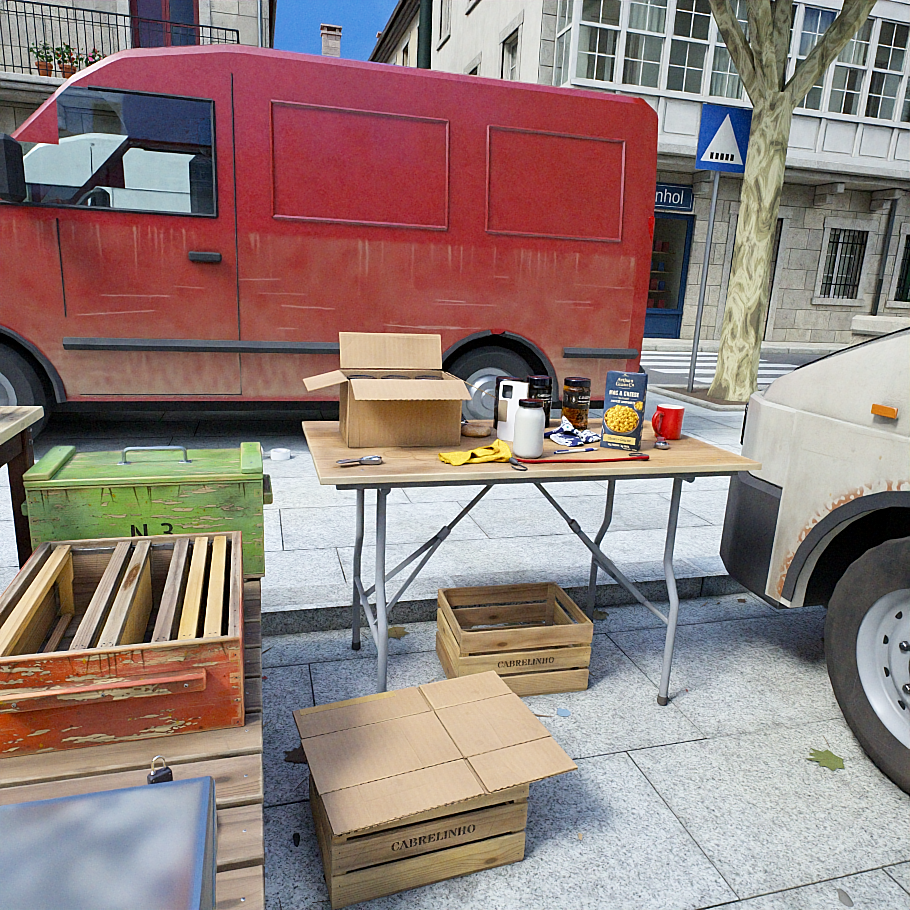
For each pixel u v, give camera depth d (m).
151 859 0.242
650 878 1.414
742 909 1.353
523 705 1.589
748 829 1.556
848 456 1.765
